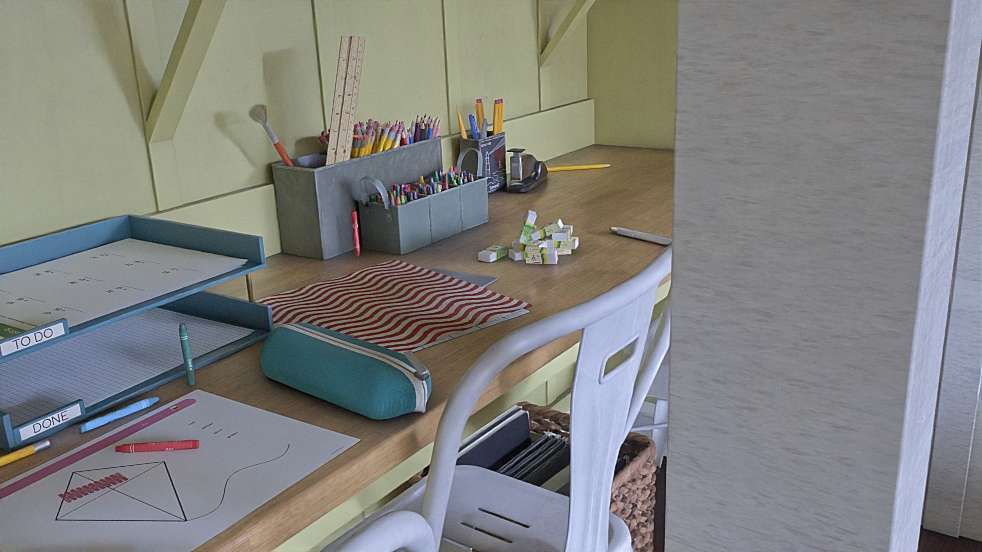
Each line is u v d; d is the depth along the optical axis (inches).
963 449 70.72
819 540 23.37
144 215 46.14
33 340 31.32
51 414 32.29
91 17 42.53
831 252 21.10
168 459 30.31
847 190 20.50
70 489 28.72
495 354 29.99
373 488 34.75
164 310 43.87
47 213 42.18
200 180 48.98
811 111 20.47
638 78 79.11
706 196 22.52
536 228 51.57
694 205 22.78
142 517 27.00
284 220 52.53
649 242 52.26
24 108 40.58
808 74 20.28
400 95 61.39
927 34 18.68
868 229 20.47
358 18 57.02
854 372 21.59
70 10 41.65
